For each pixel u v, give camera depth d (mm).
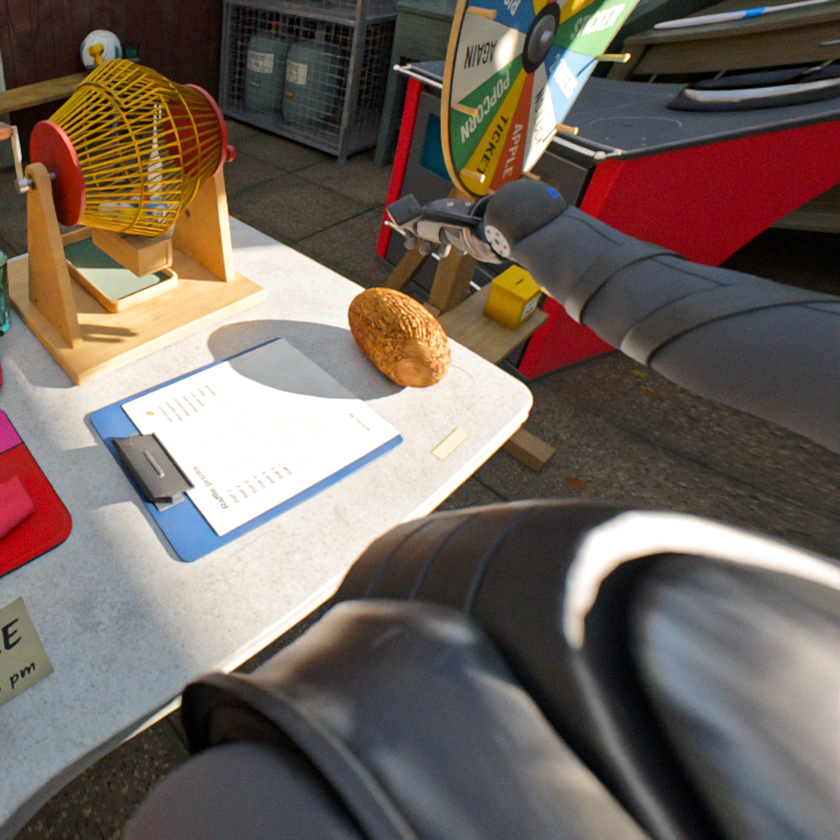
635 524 130
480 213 552
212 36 3650
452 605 135
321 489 655
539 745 107
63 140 732
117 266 1009
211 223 948
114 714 476
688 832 106
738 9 2050
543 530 134
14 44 3026
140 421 754
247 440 719
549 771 105
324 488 656
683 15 2224
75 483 689
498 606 125
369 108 3791
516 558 131
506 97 949
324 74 3216
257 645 541
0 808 425
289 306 944
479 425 711
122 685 498
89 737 460
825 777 107
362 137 3163
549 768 105
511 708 110
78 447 733
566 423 1570
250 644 523
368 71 3682
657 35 1964
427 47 2622
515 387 756
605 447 1497
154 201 762
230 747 115
